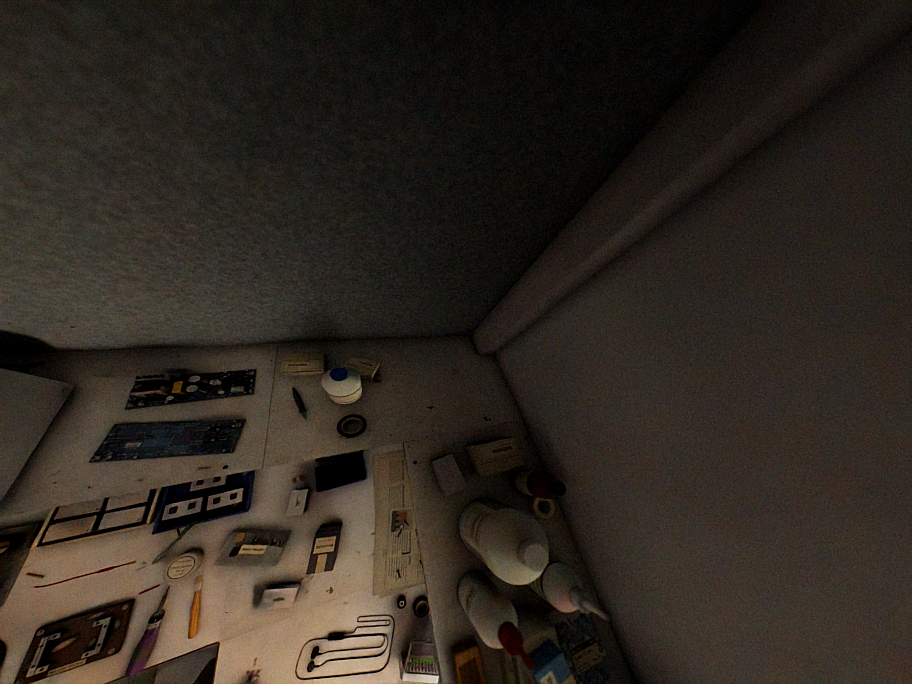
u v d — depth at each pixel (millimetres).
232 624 703
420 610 815
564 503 591
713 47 247
